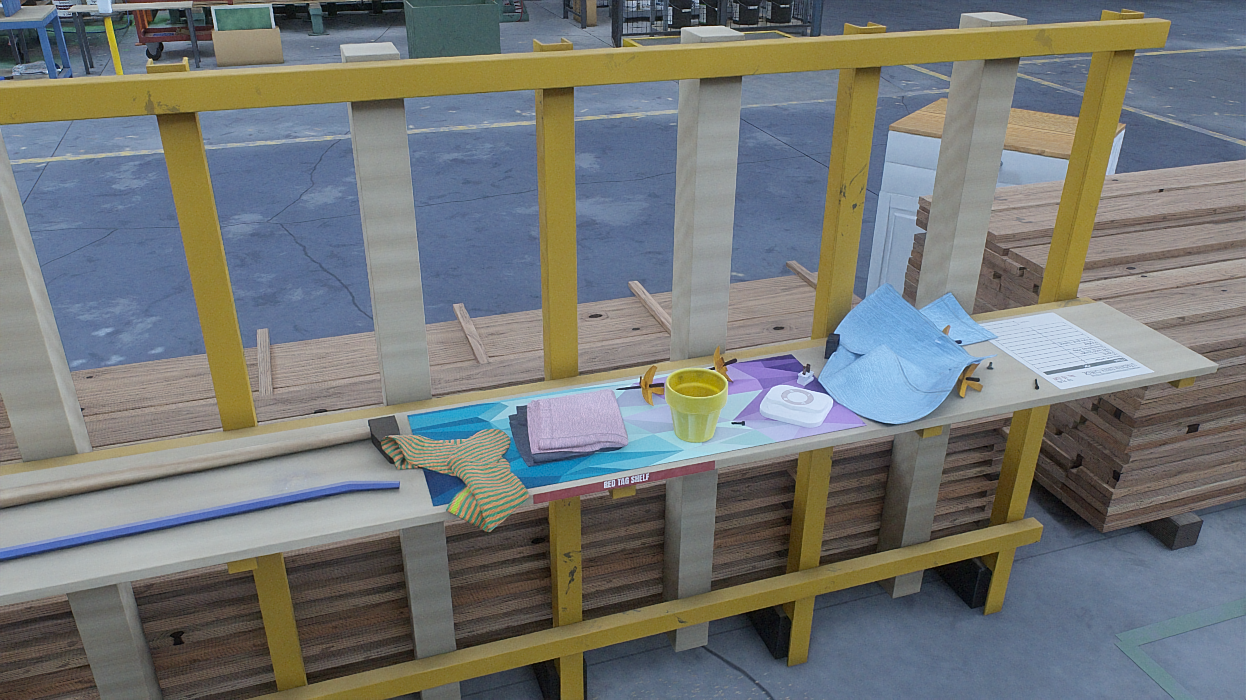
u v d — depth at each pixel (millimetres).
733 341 2769
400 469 1554
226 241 4931
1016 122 4019
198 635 1947
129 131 6761
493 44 8203
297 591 1980
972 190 1953
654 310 3012
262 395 2534
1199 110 7540
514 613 2196
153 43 8842
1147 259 2965
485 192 5650
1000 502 2449
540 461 1563
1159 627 2544
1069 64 9085
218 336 1589
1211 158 6381
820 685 2362
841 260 1924
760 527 2329
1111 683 2375
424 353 1721
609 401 1697
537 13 11525
